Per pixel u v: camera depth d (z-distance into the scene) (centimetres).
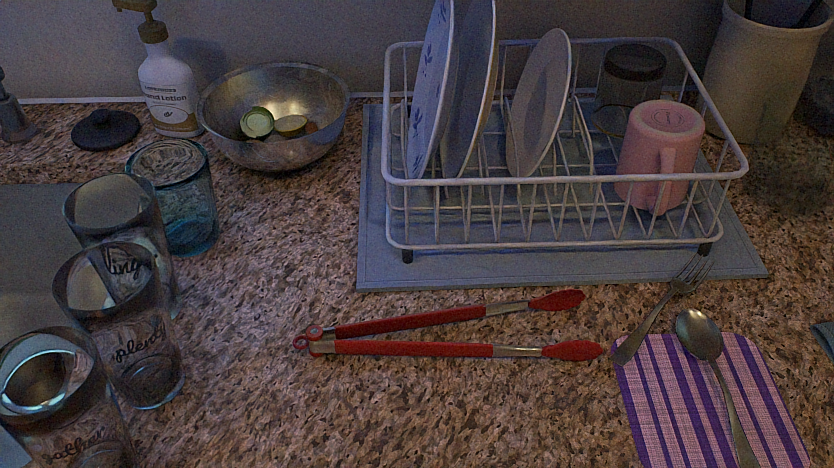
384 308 70.9
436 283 72.4
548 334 68.4
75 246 98.4
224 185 85.3
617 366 65.4
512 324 69.3
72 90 98.1
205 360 66.5
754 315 69.9
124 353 56.2
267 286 73.3
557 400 63.0
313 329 65.2
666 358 66.1
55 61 95.1
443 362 66.1
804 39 79.9
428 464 58.6
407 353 65.5
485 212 80.4
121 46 93.8
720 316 69.9
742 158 69.7
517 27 93.4
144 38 83.5
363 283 72.5
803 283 73.0
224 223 80.4
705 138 91.6
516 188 80.3
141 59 95.2
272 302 71.6
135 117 94.4
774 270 74.4
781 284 72.9
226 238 78.6
